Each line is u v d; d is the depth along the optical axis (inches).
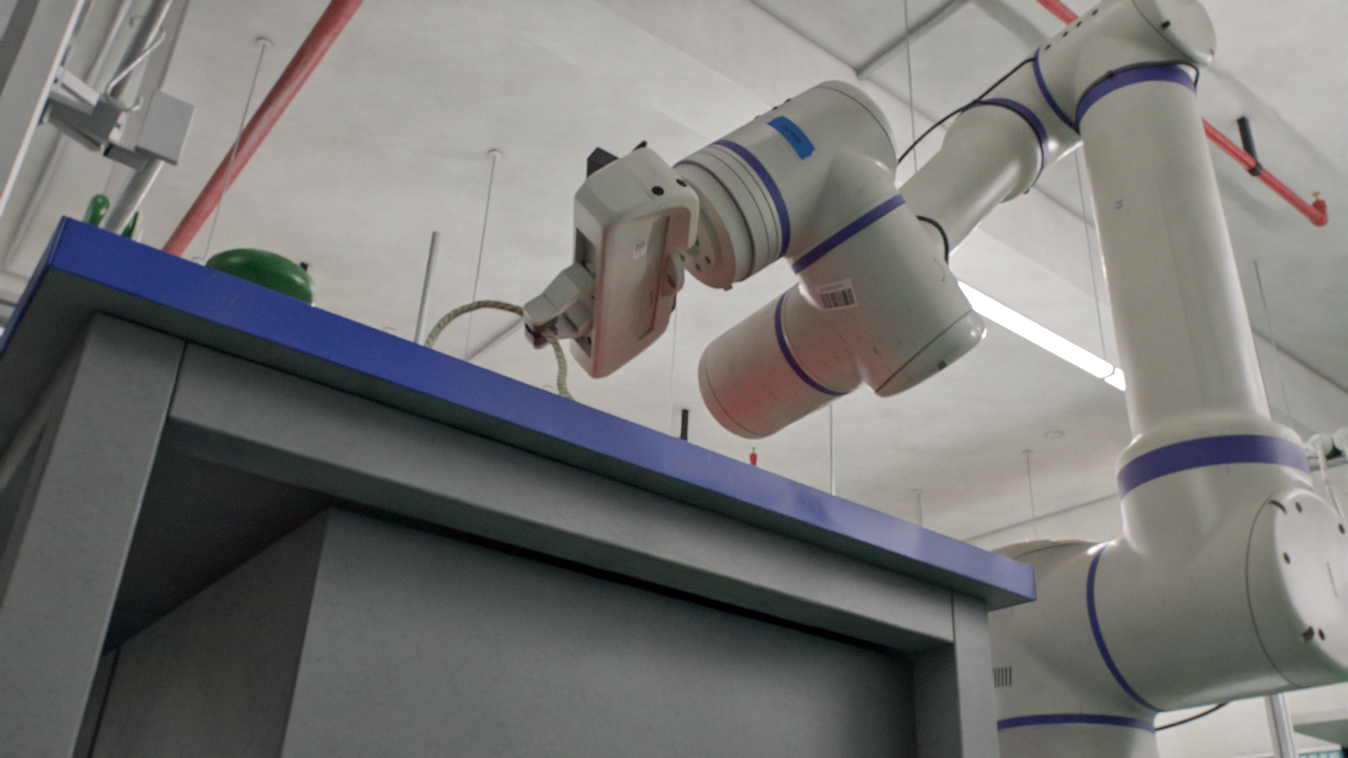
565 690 25.25
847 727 30.28
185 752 25.88
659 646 27.28
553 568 26.13
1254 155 183.32
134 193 50.03
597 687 25.80
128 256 19.18
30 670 17.10
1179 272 41.15
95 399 19.01
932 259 32.75
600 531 24.68
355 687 22.30
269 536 29.98
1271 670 34.92
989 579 31.23
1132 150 43.99
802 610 28.64
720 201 30.78
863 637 30.70
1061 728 39.39
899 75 181.64
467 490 22.93
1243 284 231.47
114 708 32.84
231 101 193.46
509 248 230.17
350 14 159.19
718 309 248.28
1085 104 46.78
